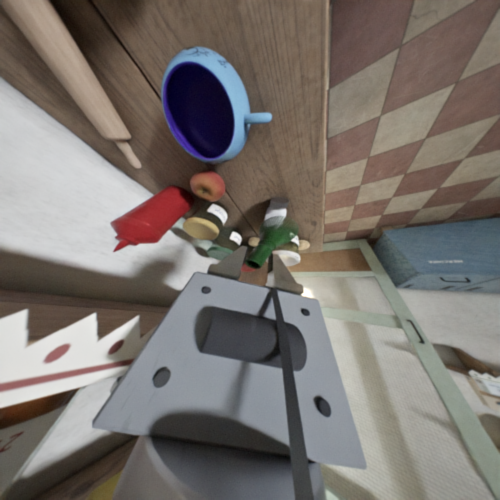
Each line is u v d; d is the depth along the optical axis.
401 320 0.799
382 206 0.936
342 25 0.399
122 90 0.168
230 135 0.188
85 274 0.219
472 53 0.405
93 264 0.229
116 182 0.275
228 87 0.120
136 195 0.305
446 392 0.589
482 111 0.498
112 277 0.248
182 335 0.063
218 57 0.113
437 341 0.803
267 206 0.306
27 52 0.152
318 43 0.118
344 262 1.217
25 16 0.113
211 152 0.209
